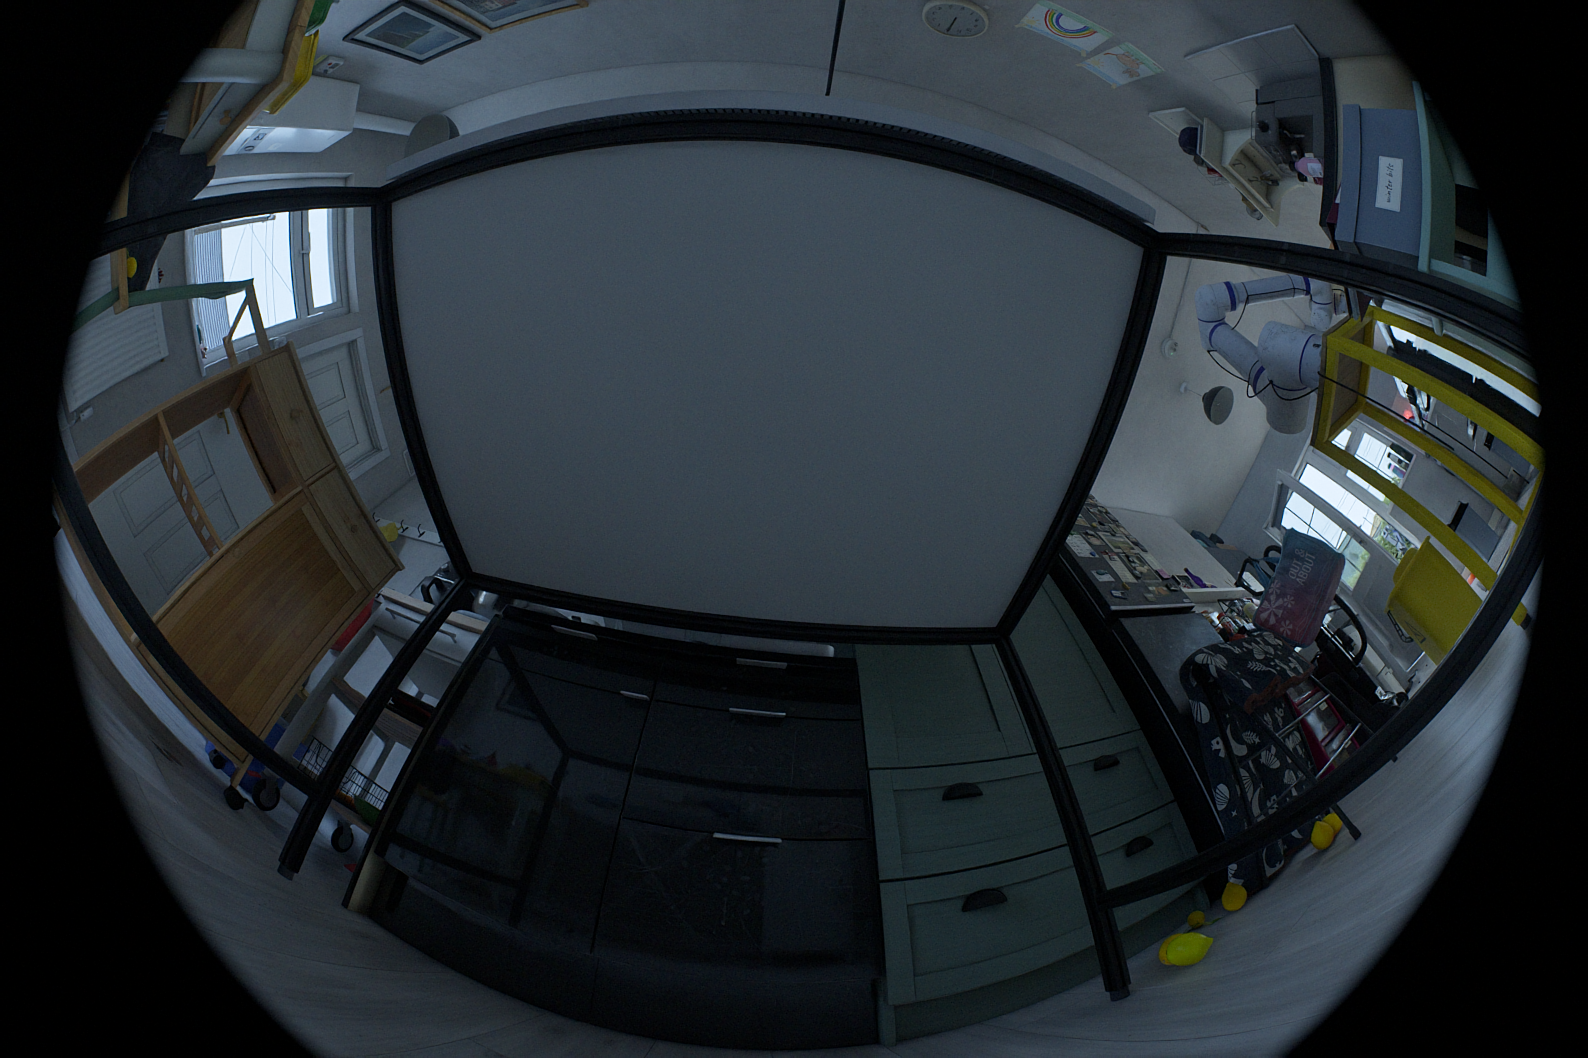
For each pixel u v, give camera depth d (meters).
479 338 0.552
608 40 0.980
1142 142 1.050
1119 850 0.510
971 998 0.311
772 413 0.641
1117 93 0.802
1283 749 0.330
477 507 0.743
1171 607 1.126
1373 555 0.935
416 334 0.532
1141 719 0.843
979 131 0.383
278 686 0.342
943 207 0.467
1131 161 1.279
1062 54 0.731
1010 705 0.899
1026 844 0.566
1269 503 2.224
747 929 0.420
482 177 0.404
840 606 0.870
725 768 0.699
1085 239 0.467
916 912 0.466
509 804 0.509
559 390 0.612
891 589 0.843
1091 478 0.660
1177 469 2.512
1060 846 0.562
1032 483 0.704
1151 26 0.366
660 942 0.372
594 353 0.582
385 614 0.843
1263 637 0.665
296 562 0.476
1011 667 0.814
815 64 1.295
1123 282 0.494
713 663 0.930
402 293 0.485
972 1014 0.279
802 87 1.396
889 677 0.974
